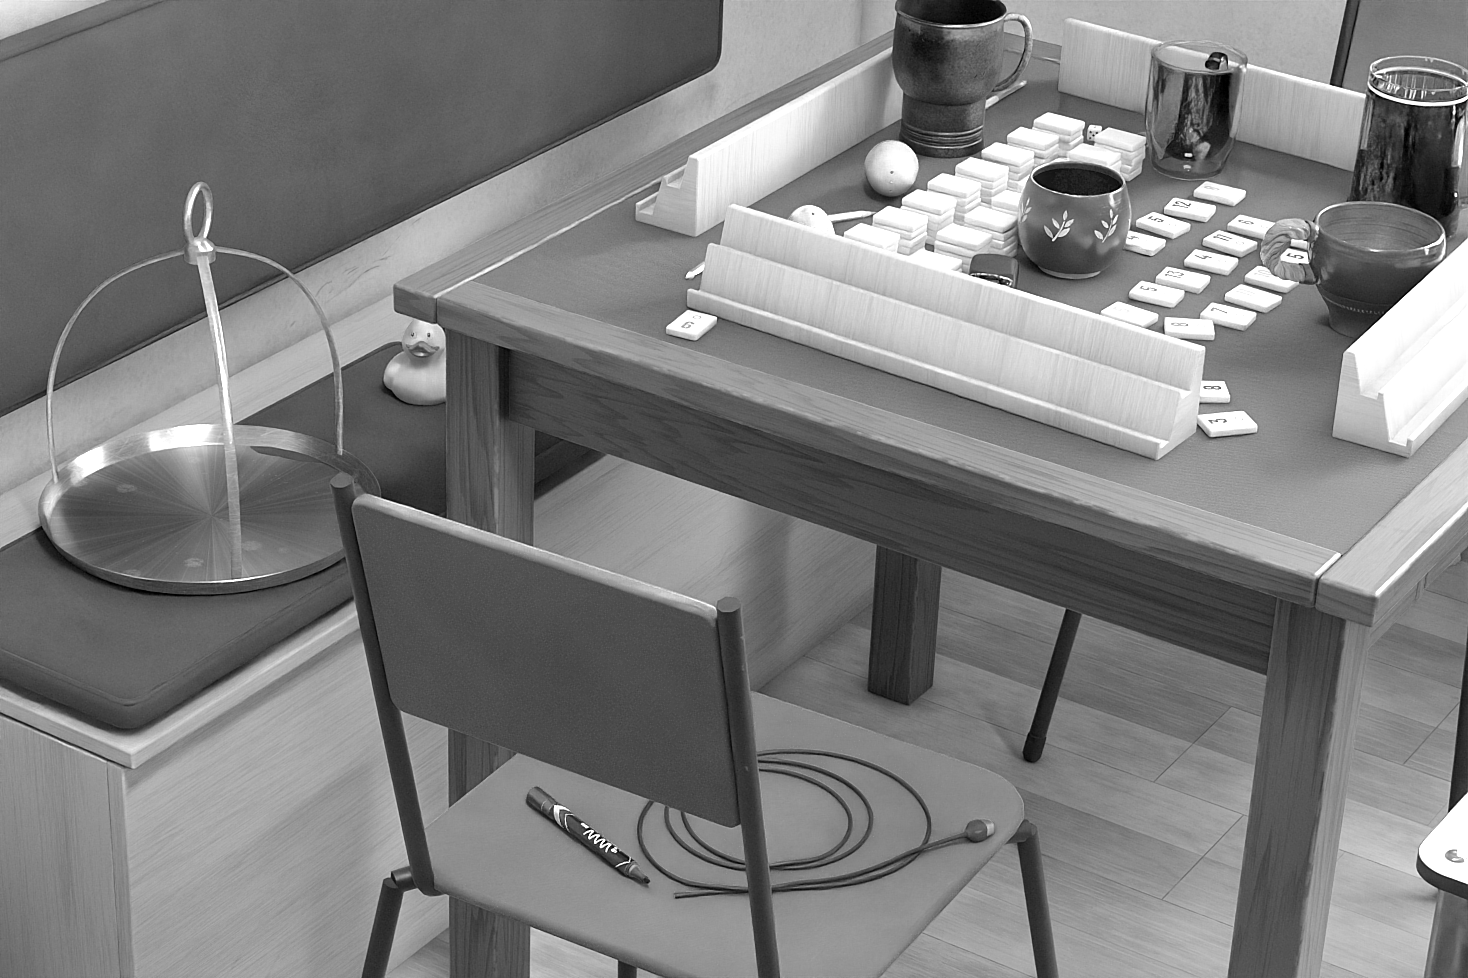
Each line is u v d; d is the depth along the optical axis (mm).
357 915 2936
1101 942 3097
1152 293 2610
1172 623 2336
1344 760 2323
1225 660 2322
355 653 2812
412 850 2341
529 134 3422
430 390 3020
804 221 2588
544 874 2377
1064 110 3000
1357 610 2190
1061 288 2630
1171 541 2255
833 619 3601
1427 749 3434
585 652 2094
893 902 2361
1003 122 2966
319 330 3311
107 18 2824
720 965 2284
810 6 3980
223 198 3026
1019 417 2411
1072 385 2400
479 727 2208
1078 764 3383
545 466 2979
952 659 3569
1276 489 2320
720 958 2291
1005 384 2431
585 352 2496
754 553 3394
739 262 2552
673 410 2528
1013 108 3000
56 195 2823
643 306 2568
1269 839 2341
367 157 3195
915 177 2774
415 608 2163
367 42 3135
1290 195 2829
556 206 2740
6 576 2725
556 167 3600
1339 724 2288
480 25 3292
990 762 3380
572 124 3491
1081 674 3549
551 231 2691
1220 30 3819
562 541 3055
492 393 2610
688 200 2686
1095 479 2318
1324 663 2258
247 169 3043
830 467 2461
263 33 2995
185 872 2690
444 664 2184
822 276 2532
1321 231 2531
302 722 2773
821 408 2406
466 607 2132
